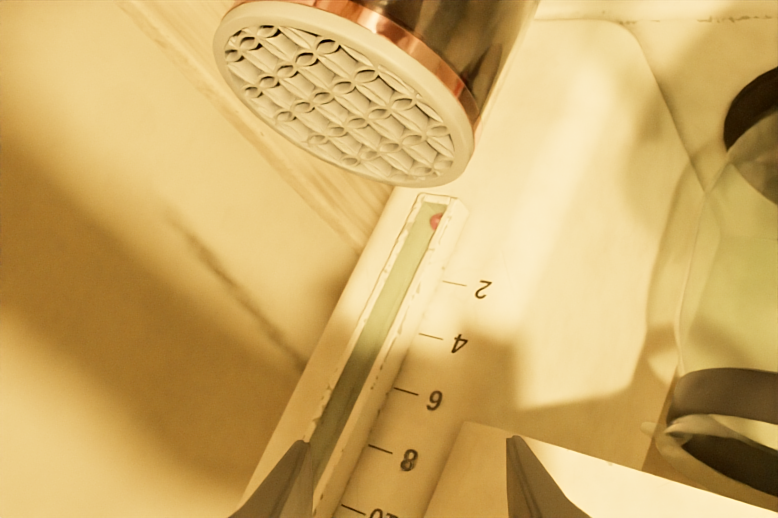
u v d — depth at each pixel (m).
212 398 0.589
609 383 0.423
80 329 0.499
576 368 0.394
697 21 0.378
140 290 0.528
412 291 0.353
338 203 0.603
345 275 0.680
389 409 0.345
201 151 0.548
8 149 0.448
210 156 0.554
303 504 0.161
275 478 0.154
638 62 0.400
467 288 0.356
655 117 0.422
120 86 0.494
